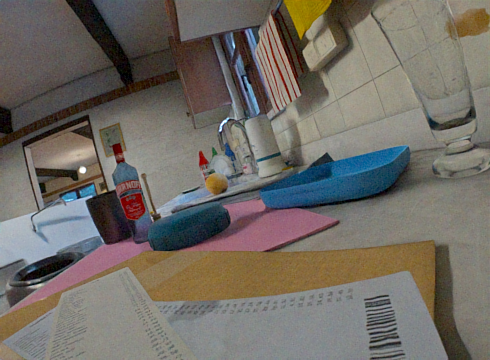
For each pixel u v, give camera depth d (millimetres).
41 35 1607
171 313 116
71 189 7527
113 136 2677
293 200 272
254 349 77
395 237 133
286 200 278
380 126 461
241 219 314
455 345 50
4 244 1340
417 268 89
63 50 1965
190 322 105
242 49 1393
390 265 100
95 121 2644
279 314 94
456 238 103
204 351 82
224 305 113
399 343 57
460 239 100
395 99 413
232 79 1897
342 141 615
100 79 2654
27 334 110
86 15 1523
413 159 333
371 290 88
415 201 174
